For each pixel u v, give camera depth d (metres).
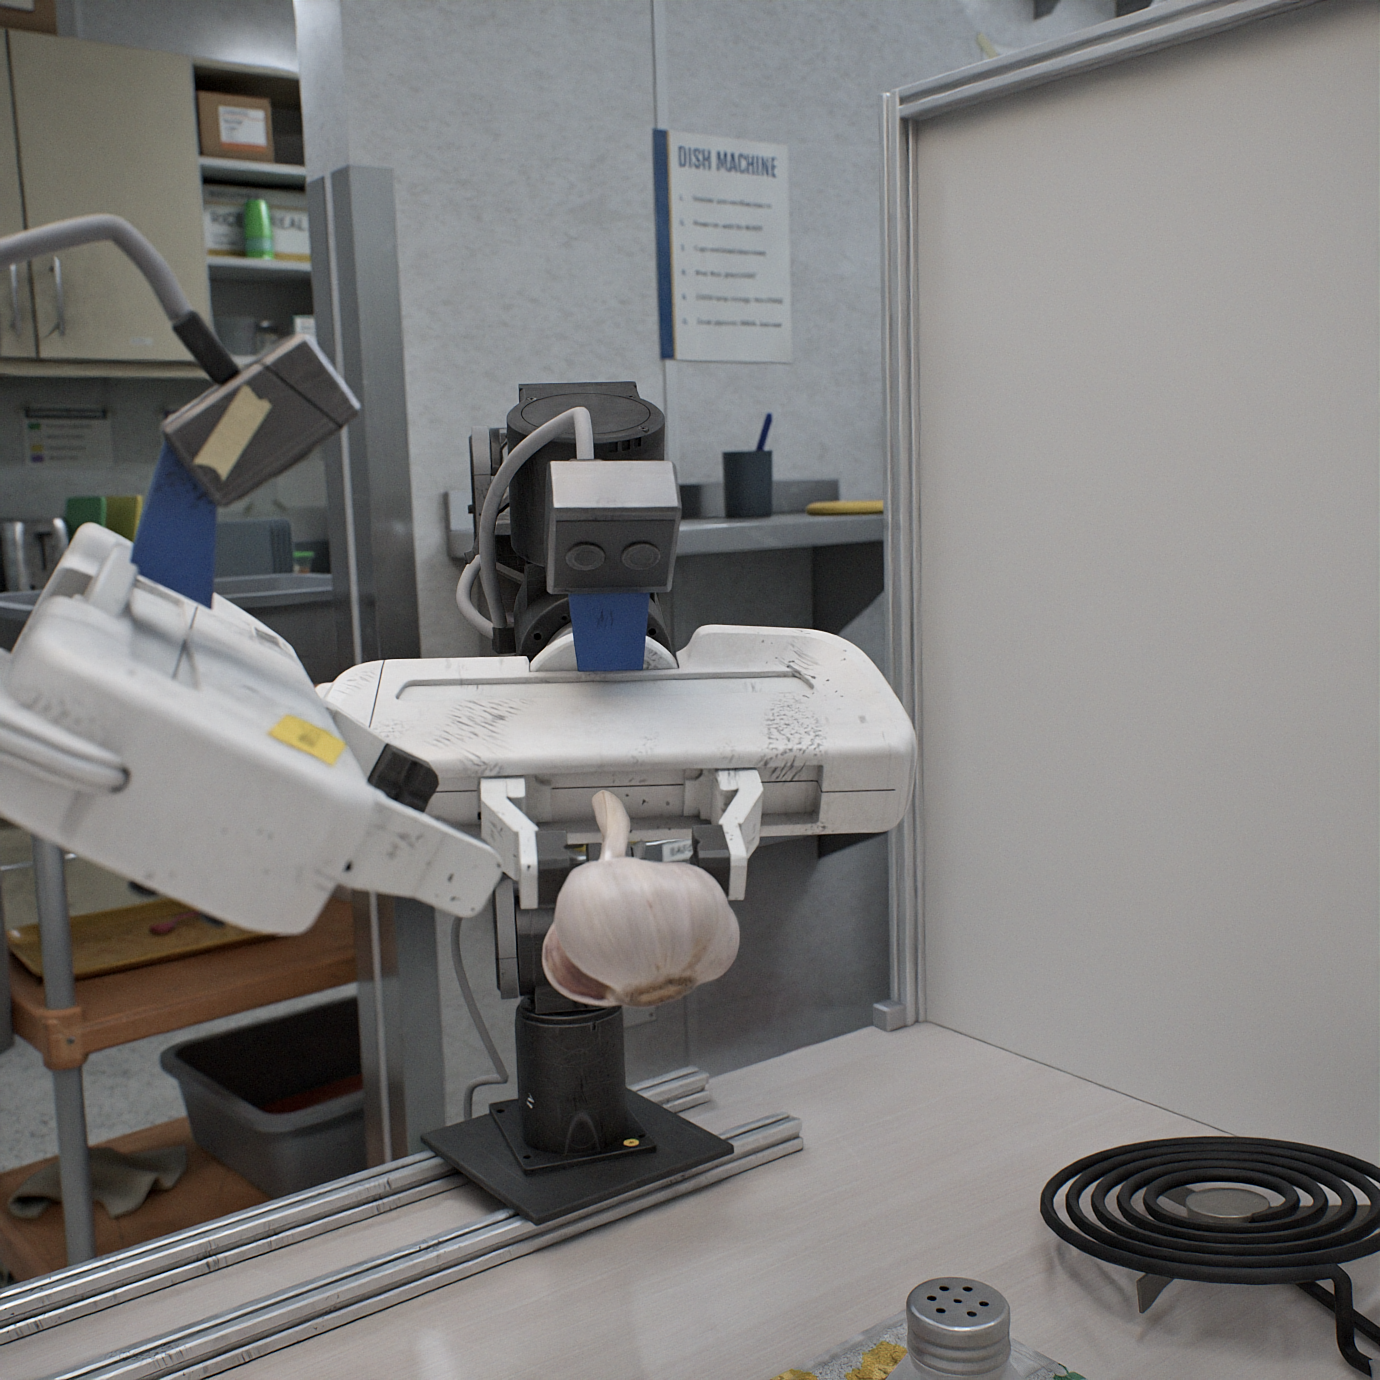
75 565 0.401
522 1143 0.905
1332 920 0.889
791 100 2.000
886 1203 0.883
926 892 1.156
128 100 3.522
